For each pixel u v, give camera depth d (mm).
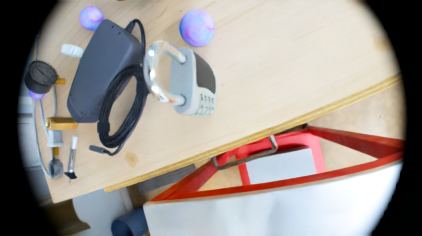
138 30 219
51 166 273
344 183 193
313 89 153
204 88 148
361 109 972
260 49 168
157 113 208
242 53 174
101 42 203
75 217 1050
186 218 263
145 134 214
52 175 267
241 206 235
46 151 300
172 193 328
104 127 200
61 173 272
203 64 148
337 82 146
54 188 293
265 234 224
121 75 190
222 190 284
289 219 214
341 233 192
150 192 1482
